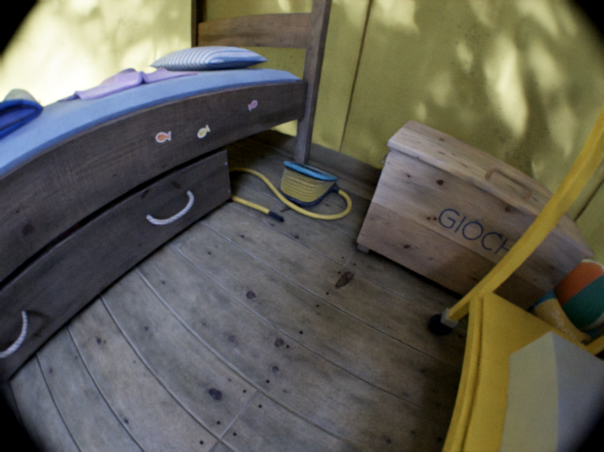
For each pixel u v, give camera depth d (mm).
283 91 727
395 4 555
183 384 360
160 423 286
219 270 595
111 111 324
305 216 819
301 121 951
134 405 294
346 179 1069
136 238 479
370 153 981
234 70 704
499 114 593
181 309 488
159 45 859
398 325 536
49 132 227
